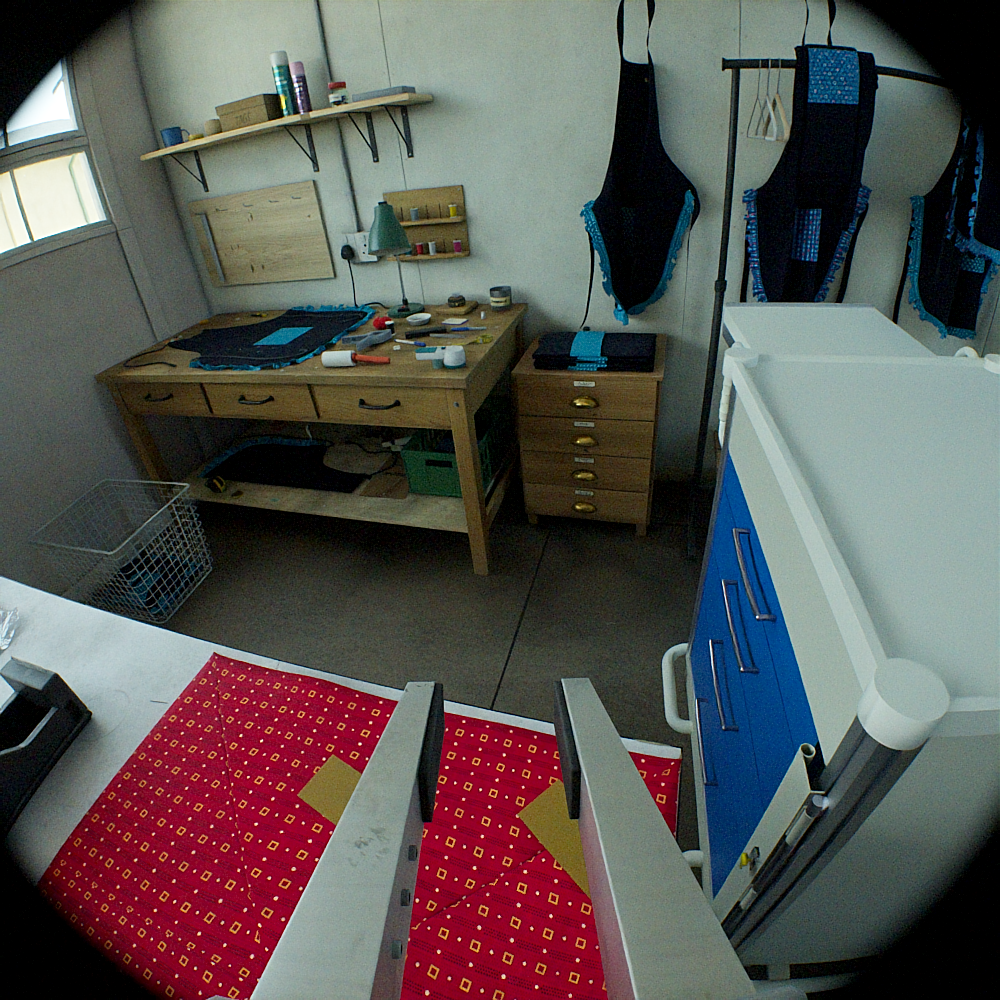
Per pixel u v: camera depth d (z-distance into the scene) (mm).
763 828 585
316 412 1780
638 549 2012
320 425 2695
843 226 1387
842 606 445
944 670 374
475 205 1954
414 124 1844
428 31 1650
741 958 767
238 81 1905
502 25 1584
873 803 428
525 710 1499
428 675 1631
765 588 721
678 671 1551
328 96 1861
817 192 1355
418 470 2004
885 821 444
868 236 1617
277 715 530
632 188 1744
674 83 1549
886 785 409
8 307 1658
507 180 1871
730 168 1406
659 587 1840
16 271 1663
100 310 2022
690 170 1682
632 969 58
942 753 373
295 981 57
